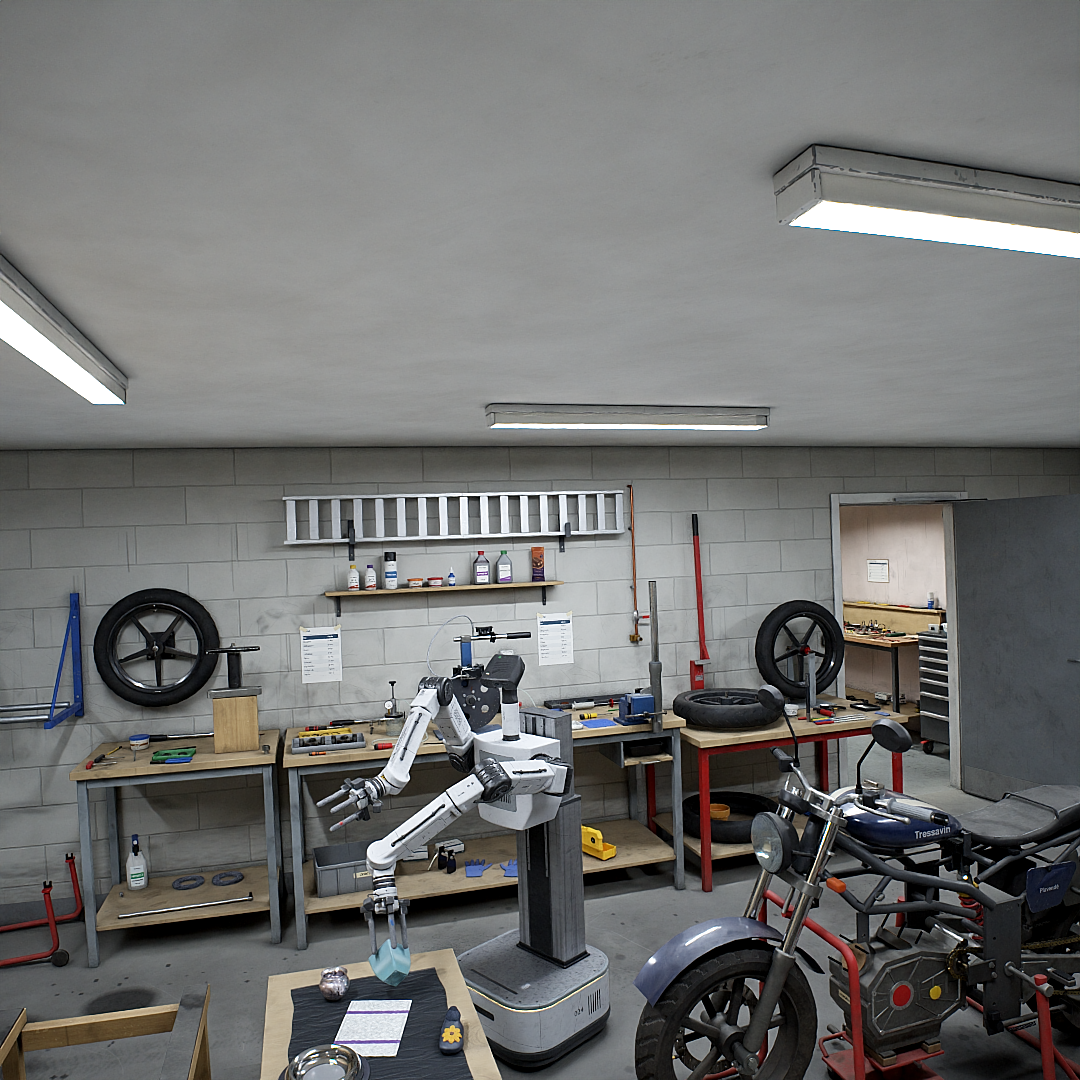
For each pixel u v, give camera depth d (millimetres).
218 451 4204
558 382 2855
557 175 1239
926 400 3490
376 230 1428
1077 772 4718
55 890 3951
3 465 3921
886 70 966
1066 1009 2414
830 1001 3064
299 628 4301
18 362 2226
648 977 2293
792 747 5112
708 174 1250
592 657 4752
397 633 4445
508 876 3980
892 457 5355
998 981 2389
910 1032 2426
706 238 1523
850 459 5263
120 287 1656
